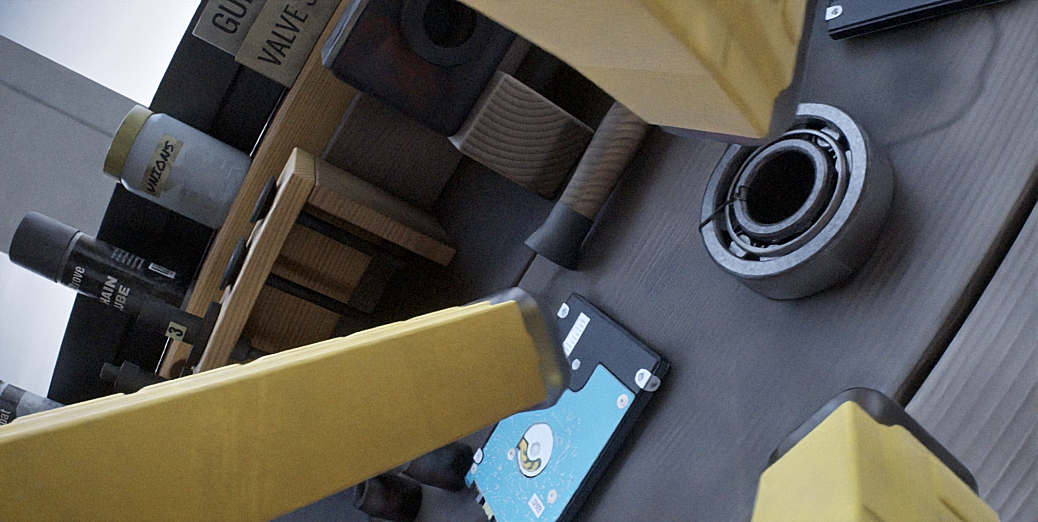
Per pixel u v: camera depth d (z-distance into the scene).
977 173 0.140
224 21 0.414
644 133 0.261
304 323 0.450
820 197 0.161
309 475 0.054
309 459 0.054
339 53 0.267
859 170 0.153
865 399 0.058
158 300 0.375
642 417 0.207
